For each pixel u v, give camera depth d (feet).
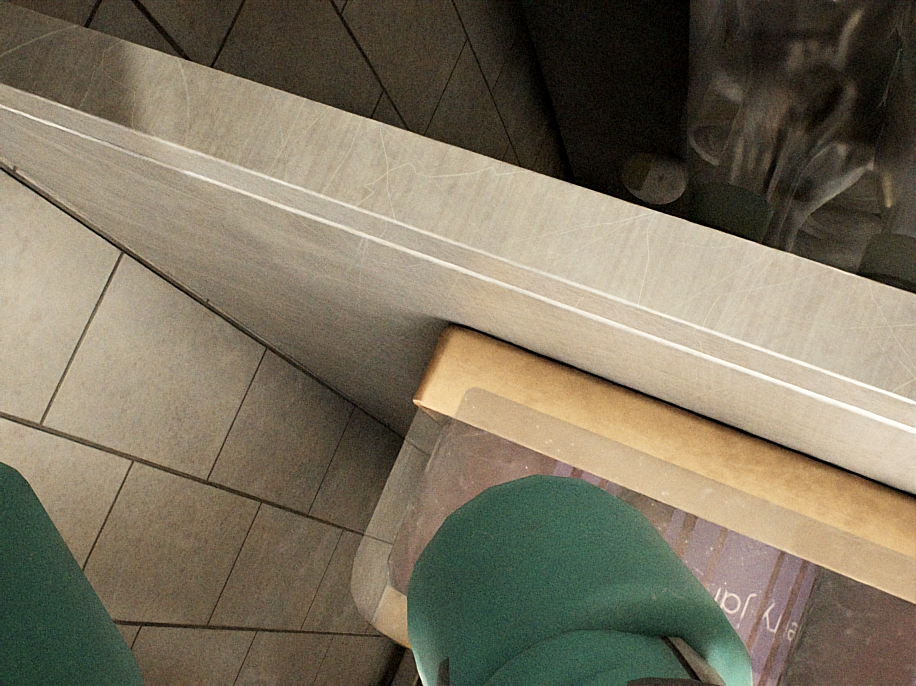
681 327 0.932
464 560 0.335
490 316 1.205
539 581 0.309
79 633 0.280
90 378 1.993
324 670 3.748
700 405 1.195
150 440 2.248
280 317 1.971
